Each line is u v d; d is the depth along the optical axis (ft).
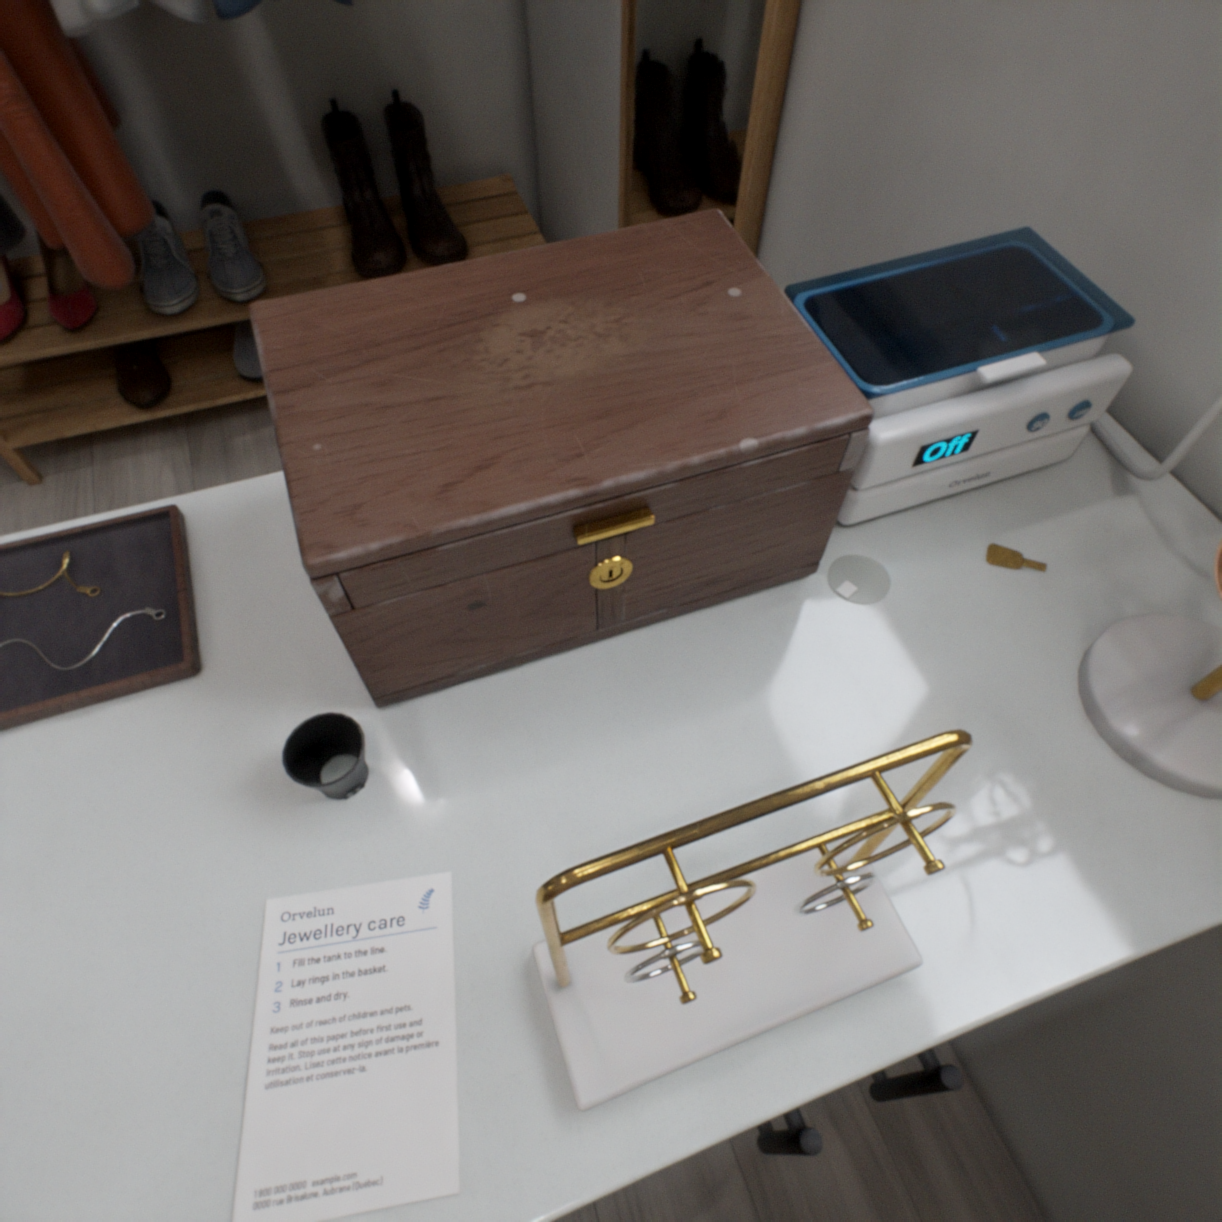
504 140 5.948
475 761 1.447
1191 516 1.771
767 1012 1.187
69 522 1.744
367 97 5.435
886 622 1.617
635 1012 1.185
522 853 1.357
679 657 1.569
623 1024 1.177
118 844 1.365
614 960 1.223
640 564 1.404
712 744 1.468
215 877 1.335
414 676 1.437
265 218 5.725
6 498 5.567
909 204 2.404
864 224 2.626
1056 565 1.697
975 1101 3.664
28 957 1.270
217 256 5.180
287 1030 1.209
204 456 5.802
